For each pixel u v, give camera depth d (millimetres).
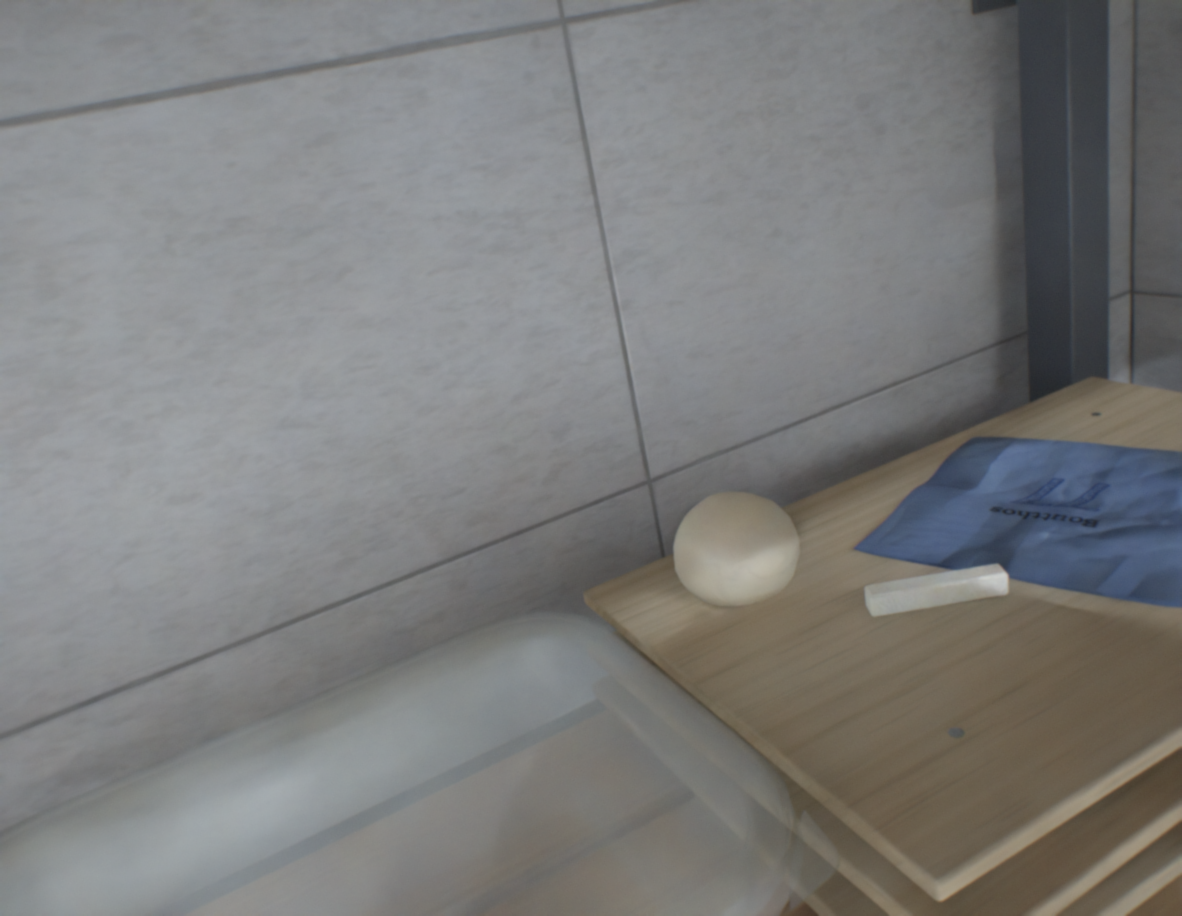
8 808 503
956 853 320
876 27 631
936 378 732
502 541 598
